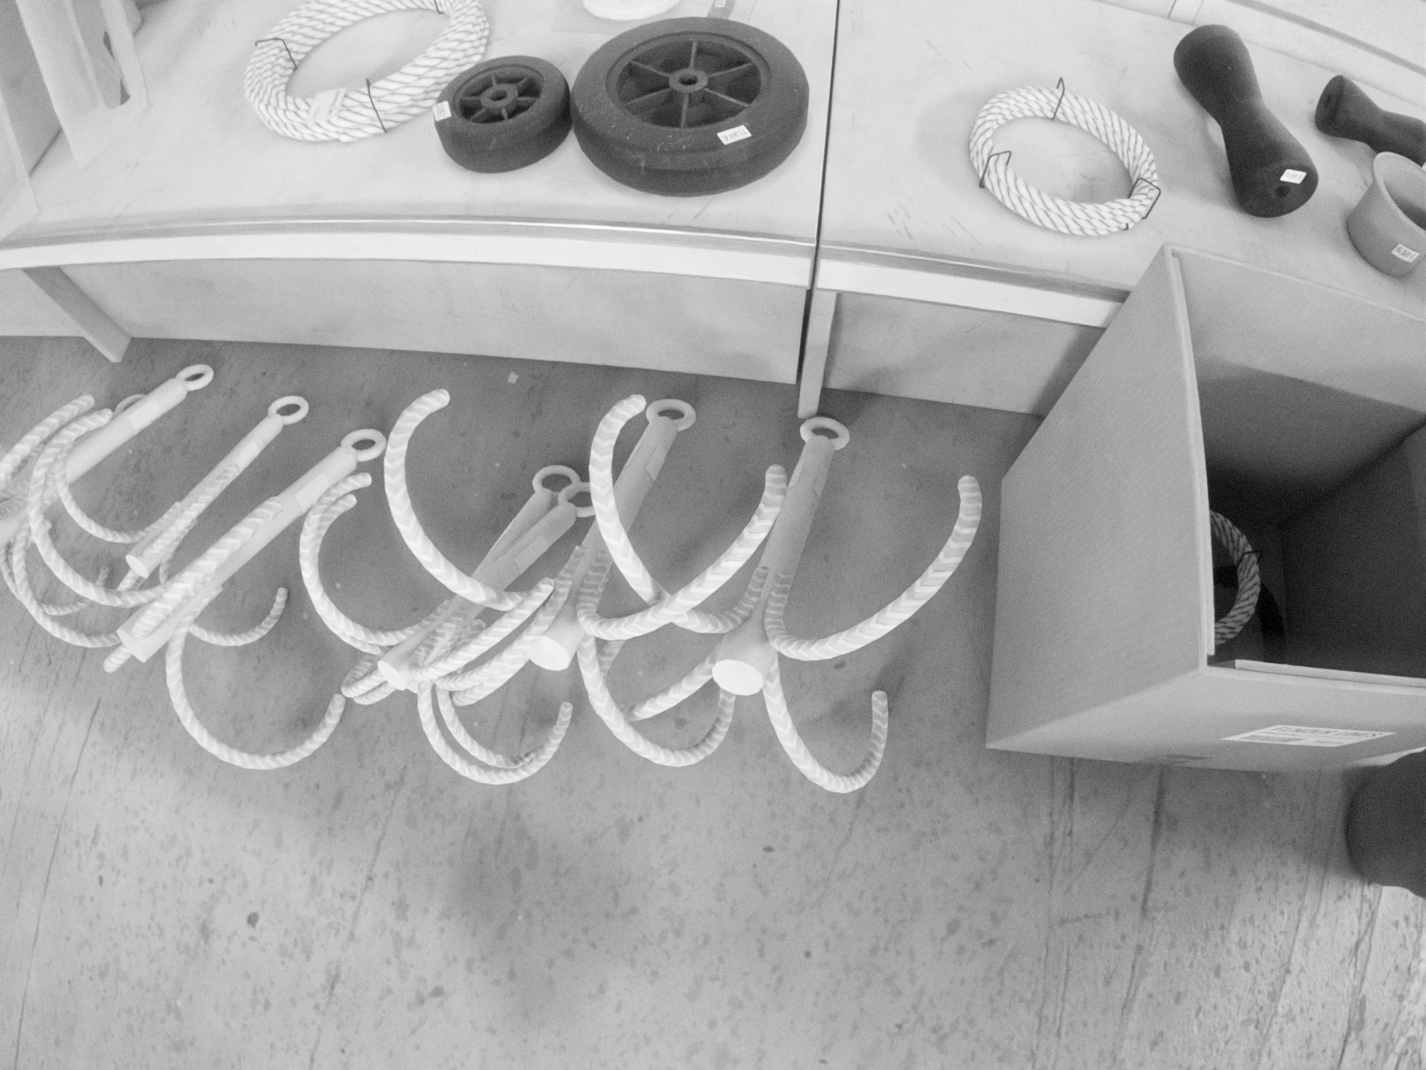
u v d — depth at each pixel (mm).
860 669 771
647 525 829
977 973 658
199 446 874
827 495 840
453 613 652
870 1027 642
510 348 885
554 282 758
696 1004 654
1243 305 503
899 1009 648
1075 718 530
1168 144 645
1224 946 651
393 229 607
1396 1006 600
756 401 882
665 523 830
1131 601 469
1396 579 591
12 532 654
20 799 703
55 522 839
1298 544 767
